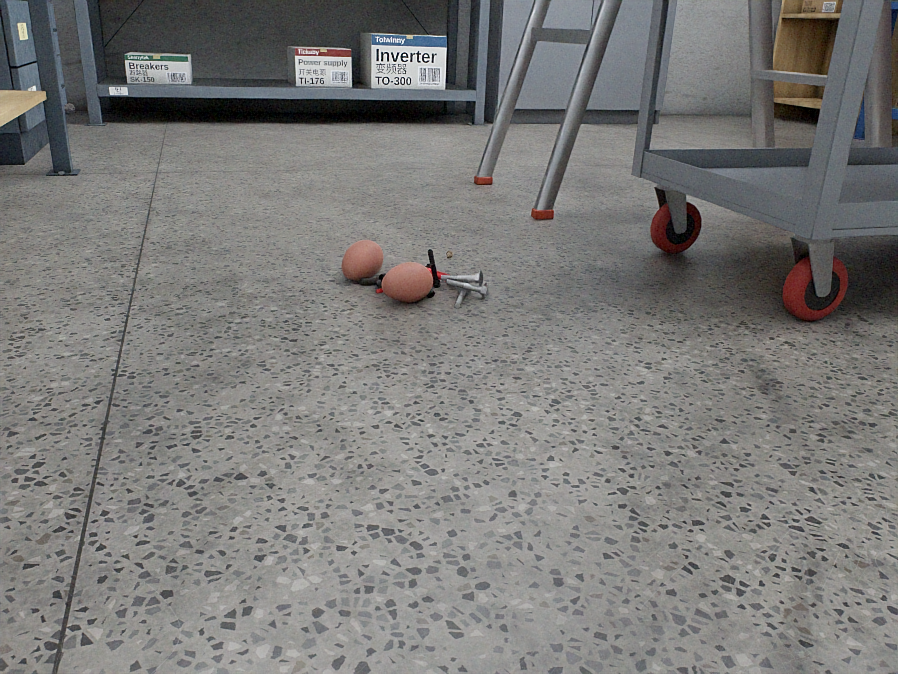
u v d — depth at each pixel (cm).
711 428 80.3
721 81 393.8
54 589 54.3
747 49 391.6
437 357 94.8
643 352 98.8
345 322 104.6
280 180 194.5
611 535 62.6
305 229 150.1
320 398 83.3
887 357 100.4
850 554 61.5
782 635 52.8
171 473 68.6
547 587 56.5
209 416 78.6
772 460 74.7
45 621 51.4
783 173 142.5
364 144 257.1
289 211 163.6
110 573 56.1
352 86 306.9
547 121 334.2
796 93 399.7
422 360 93.7
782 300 120.6
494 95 322.4
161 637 50.5
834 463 74.6
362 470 70.2
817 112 403.6
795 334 106.9
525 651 50.6
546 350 98.1
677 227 140.5
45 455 70.5
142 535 60.3
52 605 52.8
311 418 79.0
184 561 57.6
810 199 100.1
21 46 198.5
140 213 156.9
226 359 91.8
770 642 52.2
